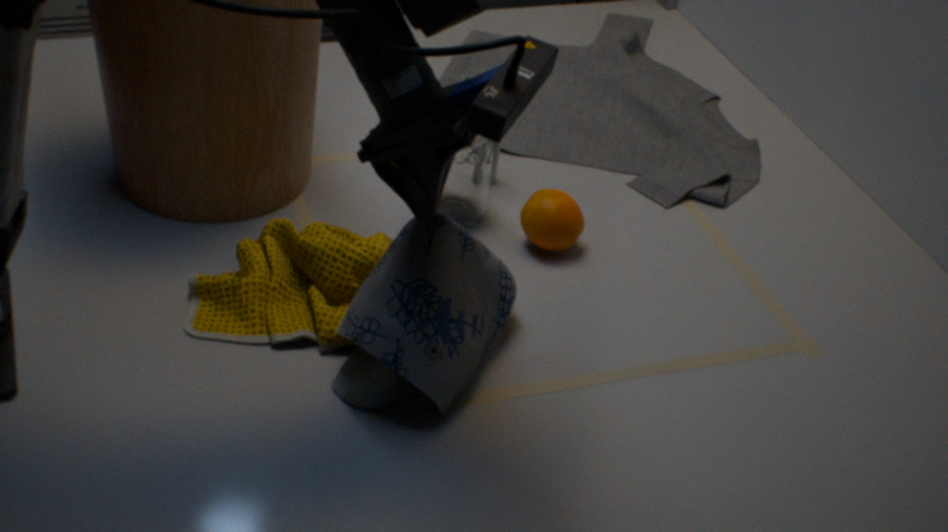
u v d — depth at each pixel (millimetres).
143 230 1442
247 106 1386
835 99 1652
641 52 1877
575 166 1618
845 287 1444
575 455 1196
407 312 1191
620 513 1140
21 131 1144
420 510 1127
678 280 1433
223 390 1235
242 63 1353
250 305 1311
